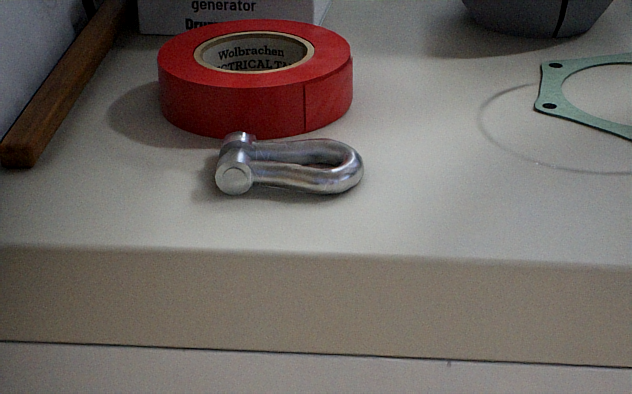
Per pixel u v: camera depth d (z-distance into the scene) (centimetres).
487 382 42.7
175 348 42.7
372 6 58.3
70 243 40.9
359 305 41.4
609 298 40.8
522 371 42.4
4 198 43.4
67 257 41.0
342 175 43.1
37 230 41.6
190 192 43.7
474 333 41.7
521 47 54.6
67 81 49.0
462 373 42.5
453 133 47.6
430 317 41.5
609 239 41.5
